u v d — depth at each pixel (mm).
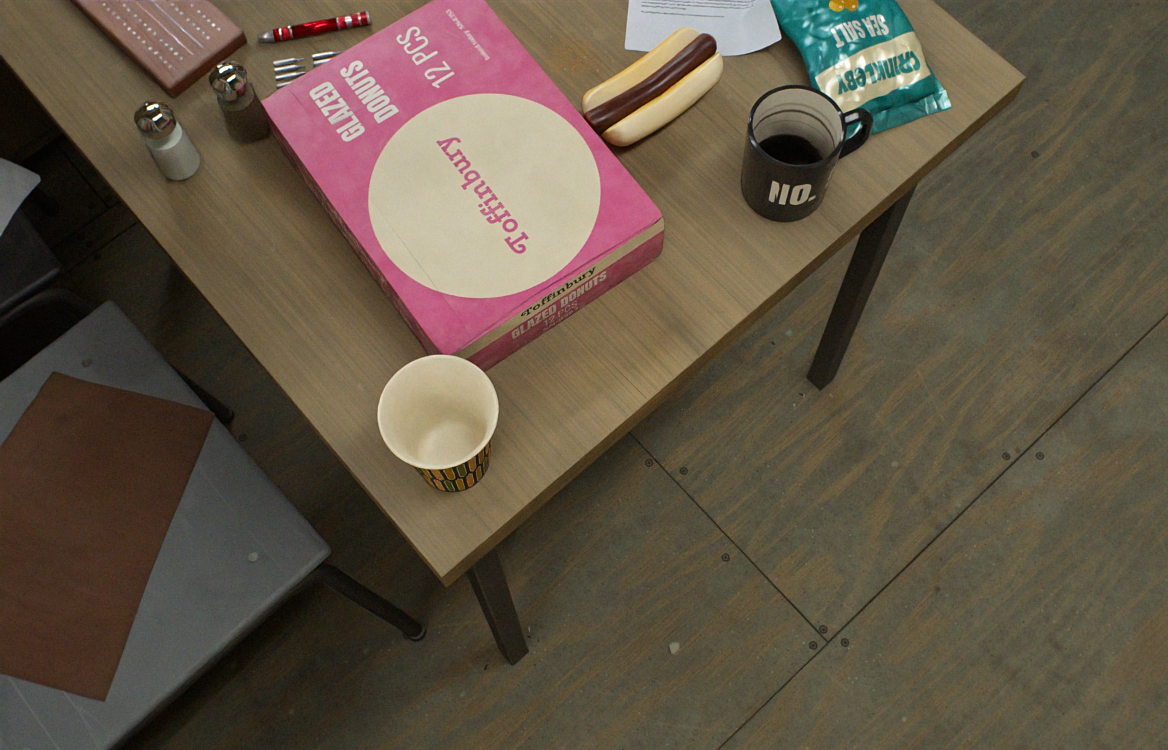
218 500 1344
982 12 2130
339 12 1223
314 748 1681
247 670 1721
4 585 1308
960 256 1952
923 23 1210
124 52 1208
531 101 1098
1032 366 1880
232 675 1719
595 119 1113
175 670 1276
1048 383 1869
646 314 1095
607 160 1074
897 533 1784
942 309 1918
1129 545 1774
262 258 1120
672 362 1077
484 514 1027
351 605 1754
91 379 1400
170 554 1322
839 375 1878
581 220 1052
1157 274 1936
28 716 1260
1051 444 1833
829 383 1874
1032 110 2053
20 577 1312
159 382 1398
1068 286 1930
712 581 1761
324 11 1224
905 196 1367
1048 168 2011
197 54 1184
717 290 1103
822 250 1117
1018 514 1793
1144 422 1844
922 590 1753
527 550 1781
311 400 1068
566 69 1194
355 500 1813
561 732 1685
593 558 1776
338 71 1113
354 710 1699
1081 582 1754
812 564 1769
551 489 1049
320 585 1766
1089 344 1893
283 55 1204
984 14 2128
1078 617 1736
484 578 1272
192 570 1315
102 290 1947
